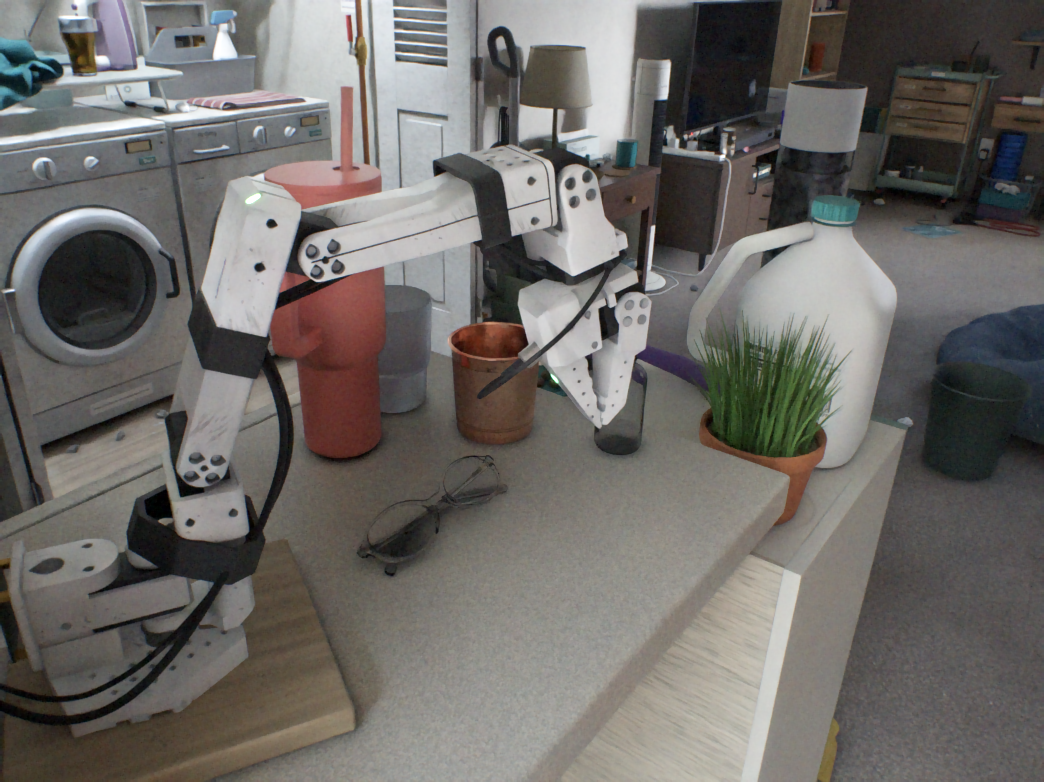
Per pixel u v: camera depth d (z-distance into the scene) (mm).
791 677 835
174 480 427
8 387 1709
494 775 428
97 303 2790
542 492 658
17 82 2196
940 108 5042
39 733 423
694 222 3944
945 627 1888
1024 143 5058
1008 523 2254
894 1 5361
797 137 2744
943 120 5055
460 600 544
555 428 749
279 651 477
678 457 710
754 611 778
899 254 4394
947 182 5480
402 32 2608
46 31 2820
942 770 1548
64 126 2351
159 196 2514
